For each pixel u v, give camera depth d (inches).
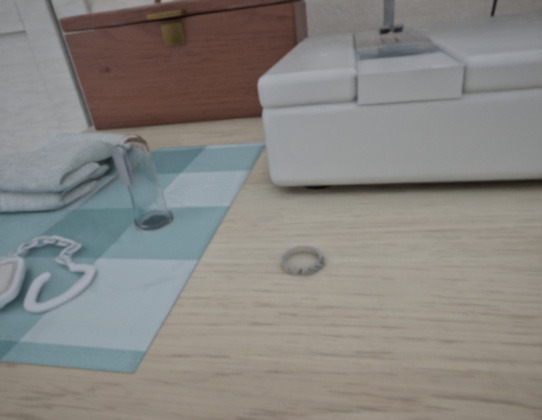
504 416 4.35
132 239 9.00
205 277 7.38
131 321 6.50
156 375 5.46
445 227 7.89
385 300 6.23
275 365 5.37
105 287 7.45
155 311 6.65
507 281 6.27
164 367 5.57
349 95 8.45
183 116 18.30
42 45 27.32
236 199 10.28
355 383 4.96
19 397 5.41
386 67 8.58
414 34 12.80
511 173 8.57
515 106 7.90
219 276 7.36
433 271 6.72
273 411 4.75
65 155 11.33
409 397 4.69
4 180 10.74
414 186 9.69
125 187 11.98
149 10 16.28
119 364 5.69
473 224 7.86
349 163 9.18
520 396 4.53
